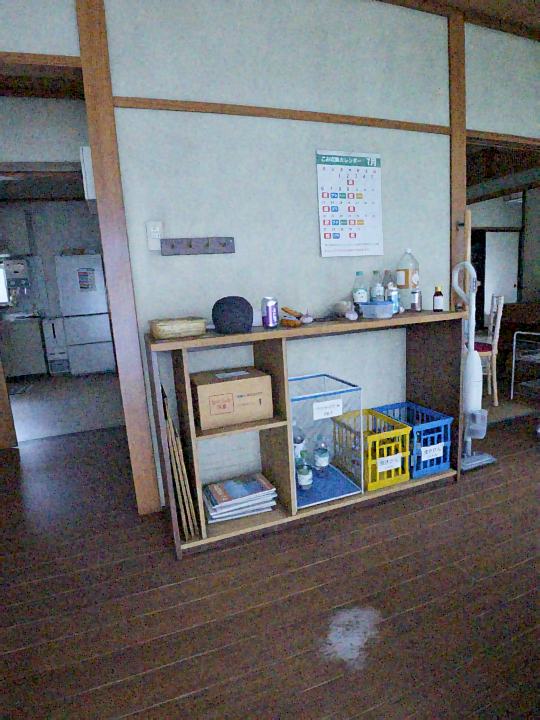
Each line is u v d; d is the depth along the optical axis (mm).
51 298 6081
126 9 1665
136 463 1975
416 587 1425
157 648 1238
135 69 1717
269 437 2008
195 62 1796
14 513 2098
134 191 1797
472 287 2155
